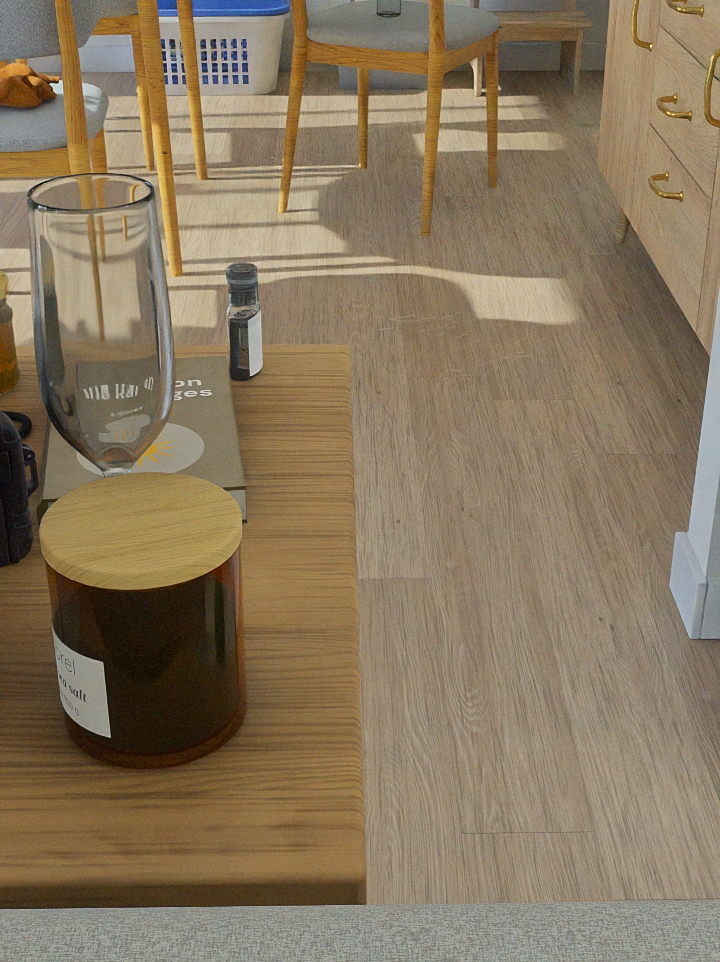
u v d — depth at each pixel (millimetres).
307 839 558
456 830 1661
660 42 2793
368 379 2785
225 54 4772
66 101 2626
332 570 733
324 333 2992
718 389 1897
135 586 547
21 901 543
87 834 560
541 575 2152
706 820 1676
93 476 775
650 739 1808
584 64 5183
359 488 2394
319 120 4557
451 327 3021
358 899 545
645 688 1903
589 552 2211
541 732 1821
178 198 3825
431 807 1696
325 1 5078
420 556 2201
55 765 597
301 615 696
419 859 1619
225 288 3226
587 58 5173
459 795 1715
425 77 4906
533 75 5122
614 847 1636
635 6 2828
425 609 2071
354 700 637
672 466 2463
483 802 1704
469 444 2538
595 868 1606
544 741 1805
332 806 575
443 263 3372
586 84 4997
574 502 2351
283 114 4625
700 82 2492
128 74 5138
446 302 3149
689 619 2002
